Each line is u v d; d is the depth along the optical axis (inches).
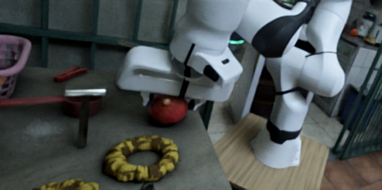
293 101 29.70
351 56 93.38
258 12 17.51
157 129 19.62
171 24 31.03
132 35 30.42
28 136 15.35
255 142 33.21
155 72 16.85
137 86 16.90
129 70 15.65
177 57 16.12
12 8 23.83
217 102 81.57
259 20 17.46
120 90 22.45
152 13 30.60
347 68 95.20
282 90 29.04
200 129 21.46
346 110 97.19
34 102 16.25
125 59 16.19
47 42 25.25
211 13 14.61
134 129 18.78
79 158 15.17
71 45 27.56
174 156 16.79
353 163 77.09
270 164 31.30
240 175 28.34
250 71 66.49
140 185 14.91
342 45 97.14
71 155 15.17
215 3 14.35
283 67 28.32
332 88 27.94
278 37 17.46
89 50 28.66
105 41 27.78
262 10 17.60
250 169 29.75
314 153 37.38
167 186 15.46
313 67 27.95
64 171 14.16
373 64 68.50
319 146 39.59
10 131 15.22
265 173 30.03
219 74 16.35
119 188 14.32
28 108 17.24
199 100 20.86
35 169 13.72
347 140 79.59
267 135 31.41
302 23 19.49
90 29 27.86
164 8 31.11
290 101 29.45
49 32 24.87
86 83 21.72
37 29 24.31
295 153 32.60
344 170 72.23
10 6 23.69
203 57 15.99
